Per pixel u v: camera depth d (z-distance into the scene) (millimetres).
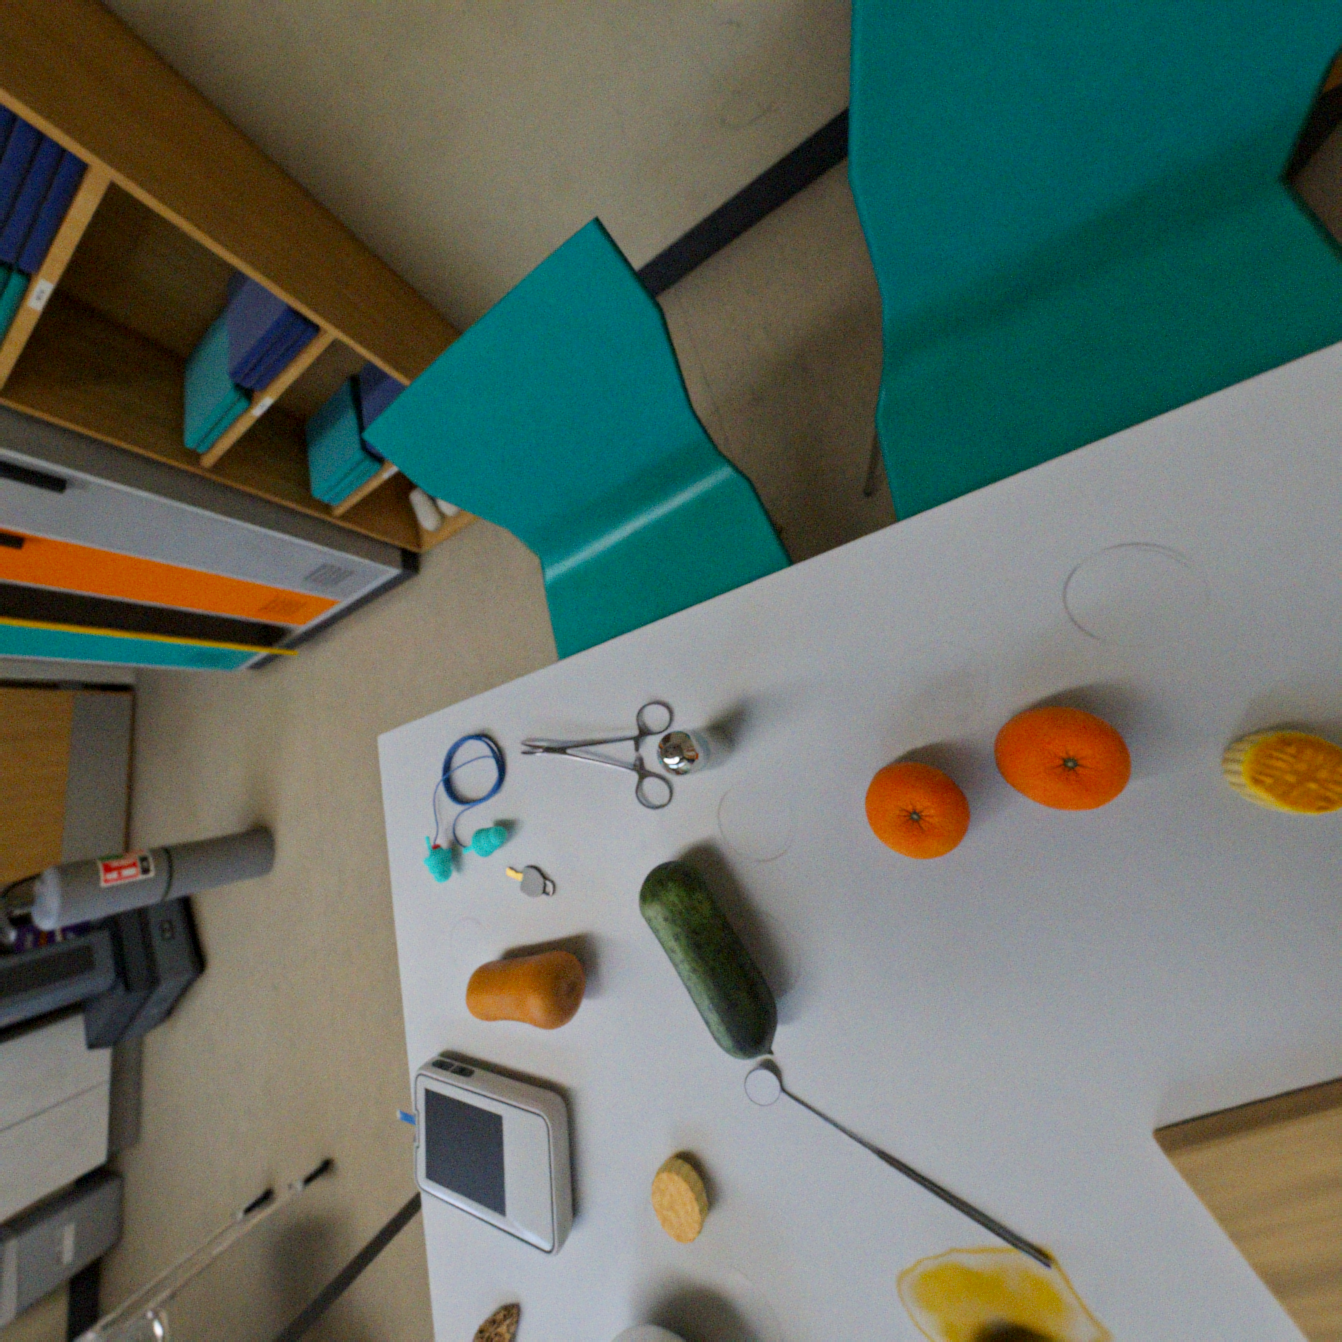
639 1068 400
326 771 1890
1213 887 260
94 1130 2113
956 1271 290
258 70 830
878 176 437
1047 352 555
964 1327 286
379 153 966
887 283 528
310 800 1919
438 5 810
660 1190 360
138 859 1663
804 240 1197
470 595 1619
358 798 1775
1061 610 304
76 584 1334
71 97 647
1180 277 501
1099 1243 264
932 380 600
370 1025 1602
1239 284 483
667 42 916
